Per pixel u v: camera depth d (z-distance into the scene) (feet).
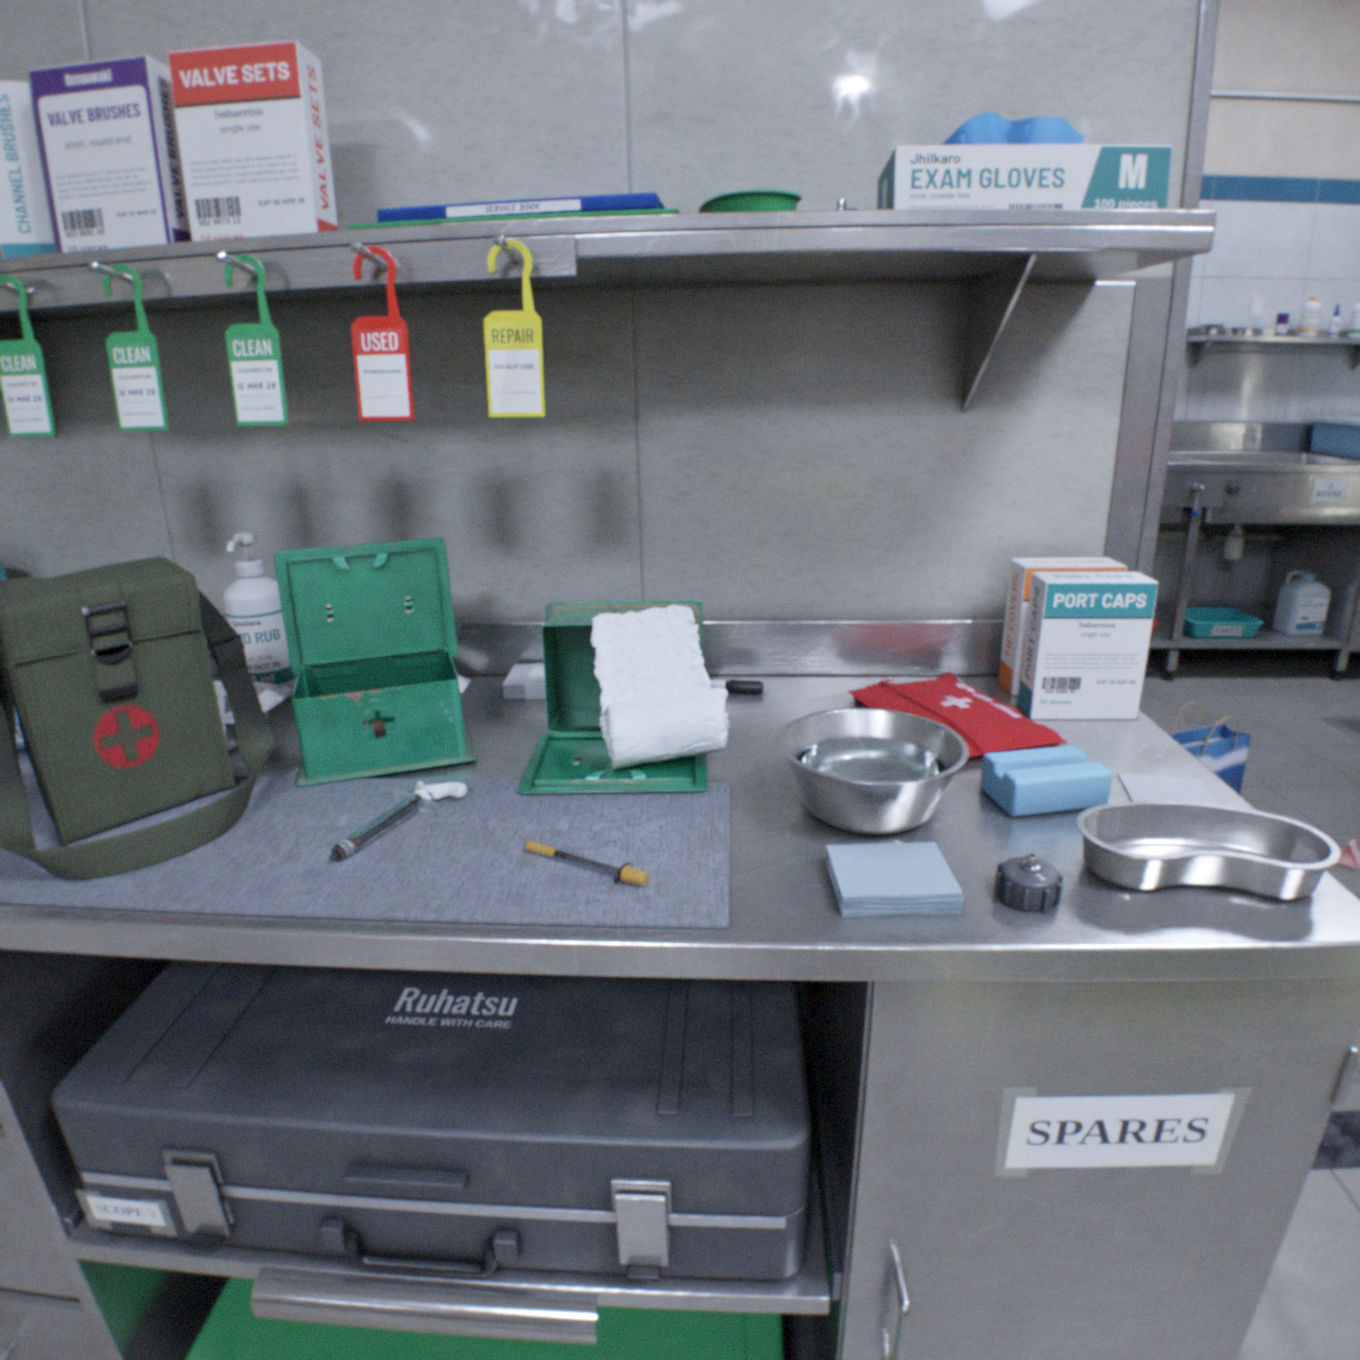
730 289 3.072
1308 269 11.336
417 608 2.962
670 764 2.665
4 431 3.387
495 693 3.358
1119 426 3.144
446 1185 2.180
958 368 3.114
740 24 2.791
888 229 2.279
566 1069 2.393
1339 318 11.189
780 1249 2.250
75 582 2.262
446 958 1.903
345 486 3.387
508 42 2.846
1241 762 7.141
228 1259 2.370
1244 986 1.859
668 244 2.324
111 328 3.231
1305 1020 1.882
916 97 2.833
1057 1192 2.089
